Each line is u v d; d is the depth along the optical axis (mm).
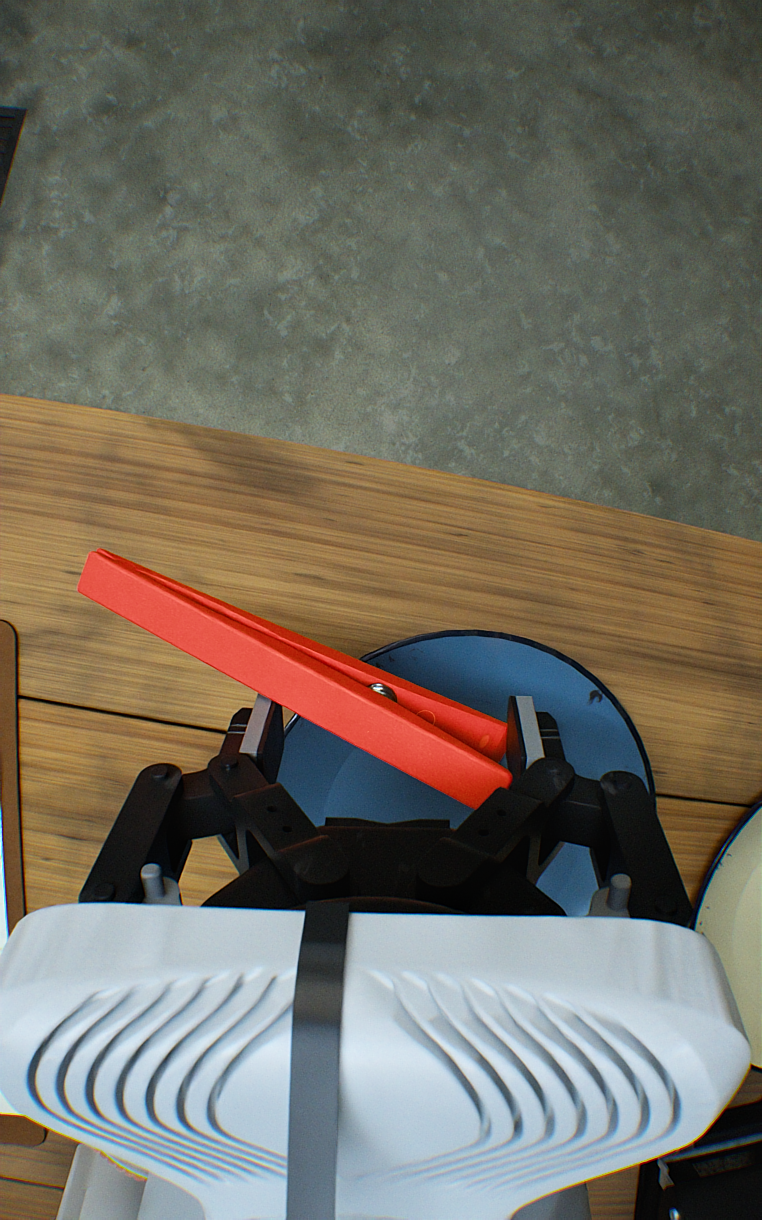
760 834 486
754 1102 515
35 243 1120
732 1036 84
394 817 464
